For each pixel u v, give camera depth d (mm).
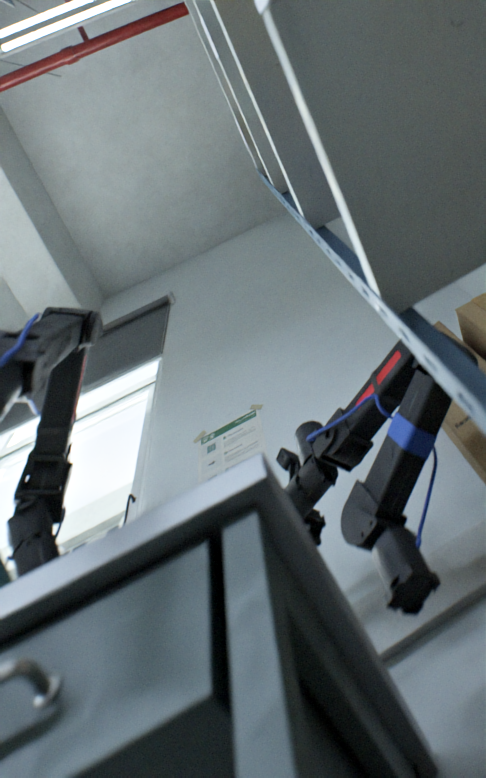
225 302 1983
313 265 1985
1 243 2175
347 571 726
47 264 2247
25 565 514
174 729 229
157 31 2570
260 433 1126
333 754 323
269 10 369
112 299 2644
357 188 413
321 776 284
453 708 517
